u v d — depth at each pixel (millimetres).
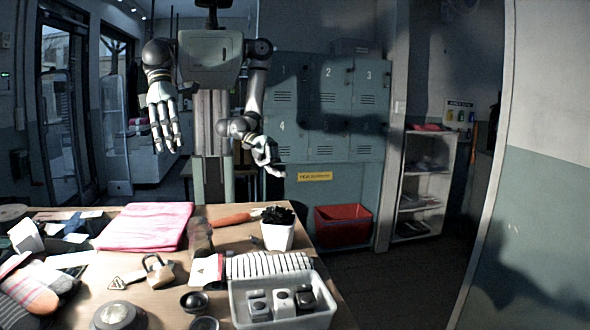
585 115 698
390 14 1912
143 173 3507
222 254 566
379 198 2191
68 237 594
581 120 716
